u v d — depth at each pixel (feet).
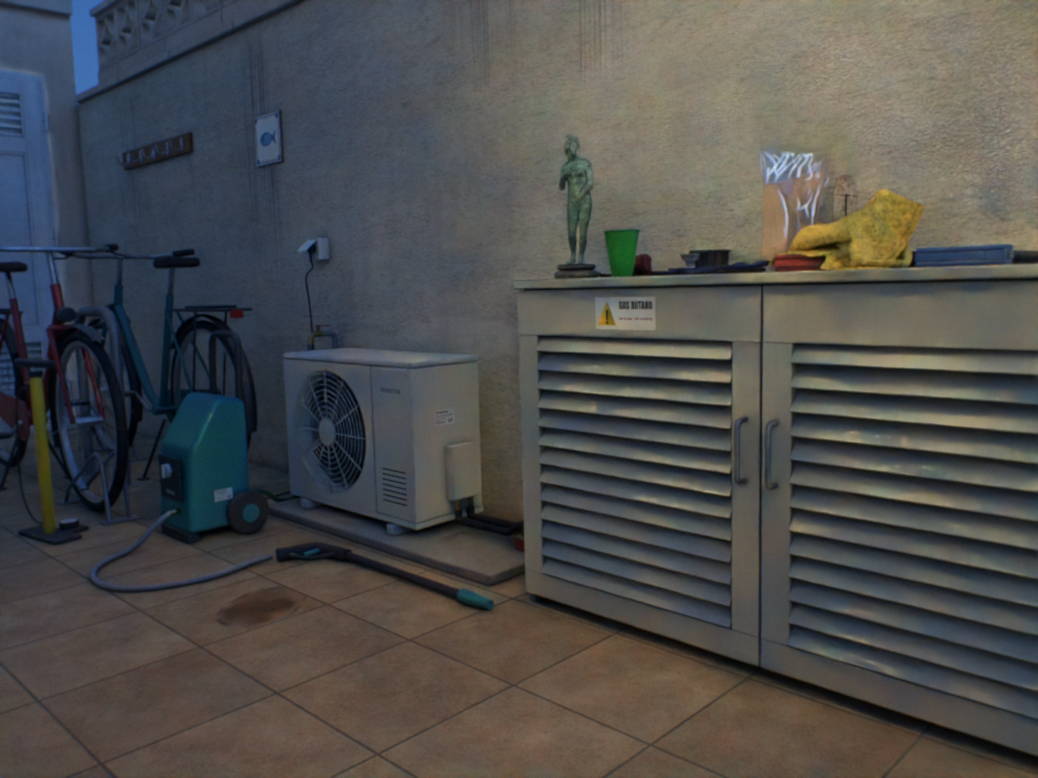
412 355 9.029
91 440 12.352
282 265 11.738
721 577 5.595
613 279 5.930
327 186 10.803
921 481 4.701
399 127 9.698
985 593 4.466
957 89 5.654
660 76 7.231
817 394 5.068
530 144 8.333
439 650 6.064
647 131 7.375
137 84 14.373
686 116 7.094
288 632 6.451
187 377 11.247
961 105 5.646
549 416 6.573
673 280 5.589
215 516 8.921
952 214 5.749
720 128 6.887
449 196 9.225
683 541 5.803
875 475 4.874
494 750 4.744
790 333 5.098
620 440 6.137
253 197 12.097
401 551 8.150
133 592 7.403
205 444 8.794
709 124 6.952
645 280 5.743
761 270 5.589
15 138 15.586
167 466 8.857
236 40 11.995
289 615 6.788
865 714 5.043
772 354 5.193
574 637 6.230
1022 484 4.304
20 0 15.382
